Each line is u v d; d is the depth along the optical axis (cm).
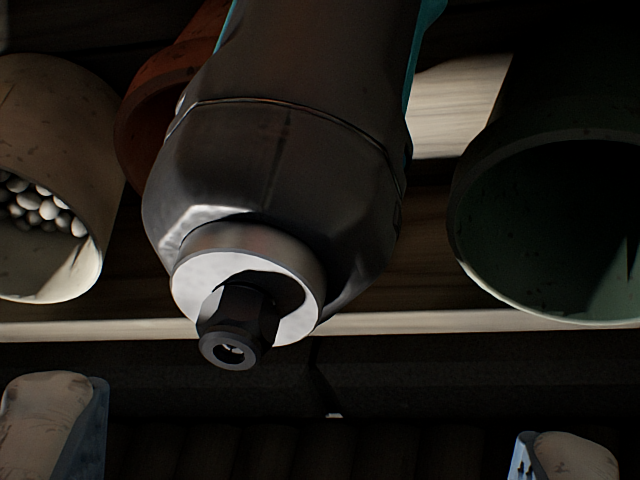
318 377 83.6
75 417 15.1
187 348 87.1
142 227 70.0
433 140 63.1
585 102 47.5
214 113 33.9
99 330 66.4
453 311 59.0
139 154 55.1
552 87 50.0
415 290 60.6
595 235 57.3
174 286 33.2
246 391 84.9
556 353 77.3
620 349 76.1
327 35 35.9
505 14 56.0
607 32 52.4
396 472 79.8
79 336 67.2
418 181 65.6
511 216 56.7
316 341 84.8
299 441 84.4
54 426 14.7
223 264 32.0
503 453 78.4
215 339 31.5
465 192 50.2
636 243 56.2
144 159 55.6
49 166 58.6
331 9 36.7
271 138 32.9
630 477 74.8
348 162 33.2
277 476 82.7
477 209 54.5
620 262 56.1
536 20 56.0
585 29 52.9
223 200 32.0
